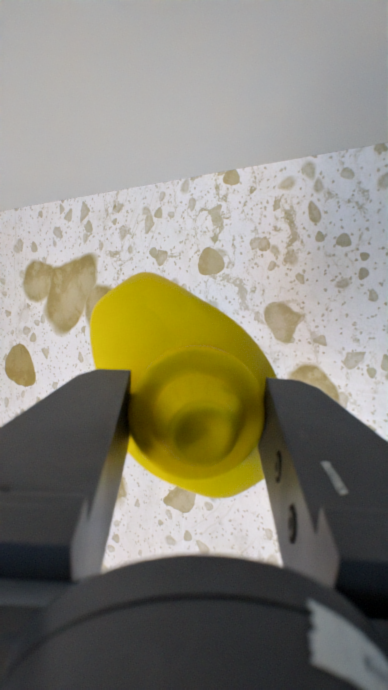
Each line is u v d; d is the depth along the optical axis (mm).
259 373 173
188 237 465
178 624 58
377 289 373
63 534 83
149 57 230
